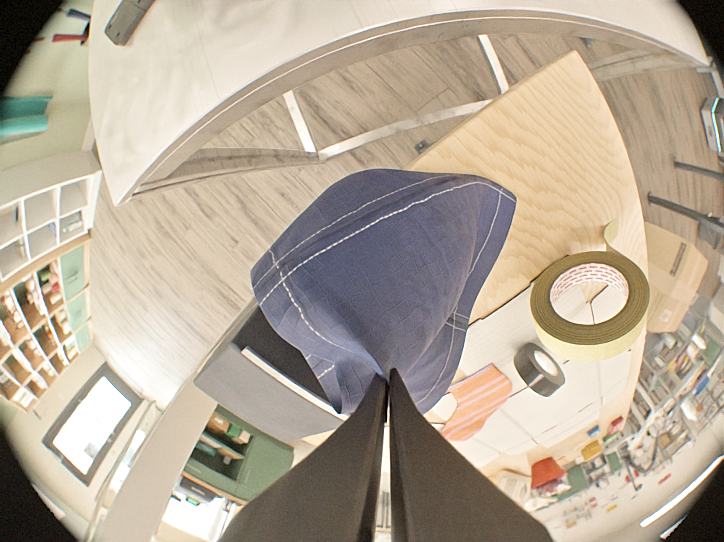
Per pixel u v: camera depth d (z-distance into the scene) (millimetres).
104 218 1114
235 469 1604
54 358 1180
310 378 173
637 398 1902
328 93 821
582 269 151
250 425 2052
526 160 144
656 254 656
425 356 148
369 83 796
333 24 95
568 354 118
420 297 99
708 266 872
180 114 118
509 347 216
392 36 115
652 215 852
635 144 705
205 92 112
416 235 108
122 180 139
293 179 987
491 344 215
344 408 82
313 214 114
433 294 102
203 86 110
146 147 127
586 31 85
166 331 1529
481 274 184
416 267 102
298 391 152
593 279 148
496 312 198
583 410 294
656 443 750
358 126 879
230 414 1966
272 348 164
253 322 165
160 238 1153
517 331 207
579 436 369
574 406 282
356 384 83
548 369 192
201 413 251
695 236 806
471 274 184
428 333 100
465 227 122
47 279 906
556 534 2115
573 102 117
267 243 1125
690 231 806
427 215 114
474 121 138
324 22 94
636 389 1669
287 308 89
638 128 656
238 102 134
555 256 174
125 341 1769
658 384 846
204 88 111
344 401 82
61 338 1177
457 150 148
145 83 102
